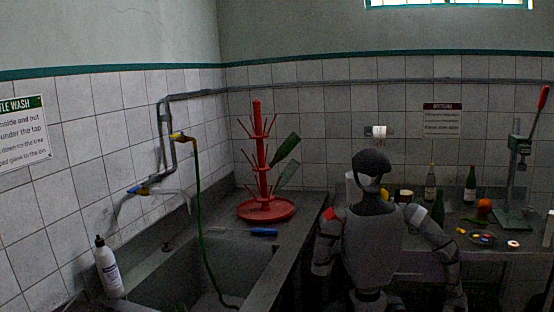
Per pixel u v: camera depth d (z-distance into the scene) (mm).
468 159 1625
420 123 1661
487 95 1506
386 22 1578
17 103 753
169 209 1479
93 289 1003
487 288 1601
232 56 1896
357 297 1127
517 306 1731
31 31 778
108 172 1117
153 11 1312
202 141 1754
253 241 1395
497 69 1453
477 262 1752
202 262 1502
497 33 1408
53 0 834
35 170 825
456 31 1476
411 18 1532
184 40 1557
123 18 1145
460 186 1660
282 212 1656
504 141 1535
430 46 1541
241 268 1446
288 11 1720
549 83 1350
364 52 1651
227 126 2028
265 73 1857
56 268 883
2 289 696
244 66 1884
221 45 1898
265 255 1383
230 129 2027
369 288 1098
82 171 1000
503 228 1280
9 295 715
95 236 1051
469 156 1619
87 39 990
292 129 1900
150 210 1348
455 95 1562
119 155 1170
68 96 932
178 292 1340
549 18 1290
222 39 1886
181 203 1558
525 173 1535
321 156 1890
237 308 1406
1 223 713
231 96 1963
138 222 1273
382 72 1653
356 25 1631
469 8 1421
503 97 1479
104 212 1096
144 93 1294
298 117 1869
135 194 1258
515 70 1421
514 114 1481
